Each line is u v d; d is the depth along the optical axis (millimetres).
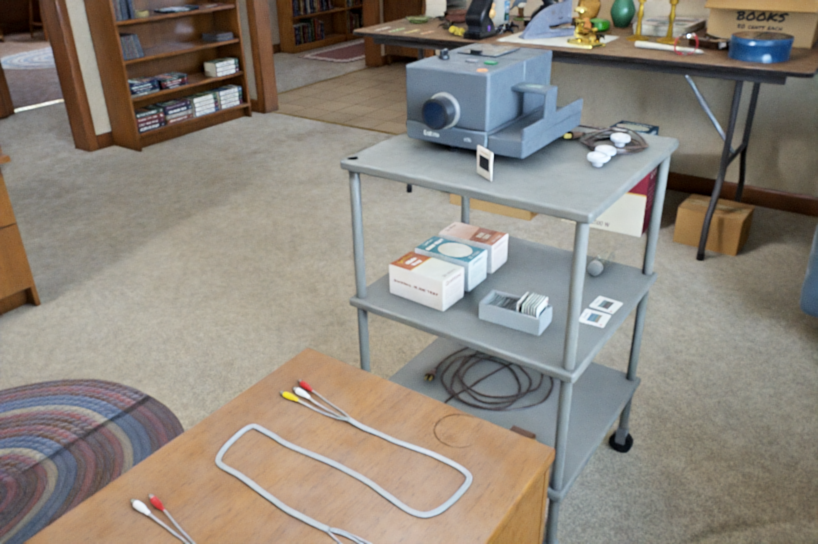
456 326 1351
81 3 3808
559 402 1255
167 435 1829
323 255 2776
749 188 3121
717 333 2216
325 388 1264
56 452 1781
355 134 4262
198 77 4391
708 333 2218
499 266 1569
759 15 2552
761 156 3052
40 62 6558
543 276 1525
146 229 3047
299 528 979
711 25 2651
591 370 1686
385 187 3436
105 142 4116
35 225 3112
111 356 2175
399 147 1381
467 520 985
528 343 1293
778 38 2296
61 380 2056
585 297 1440
